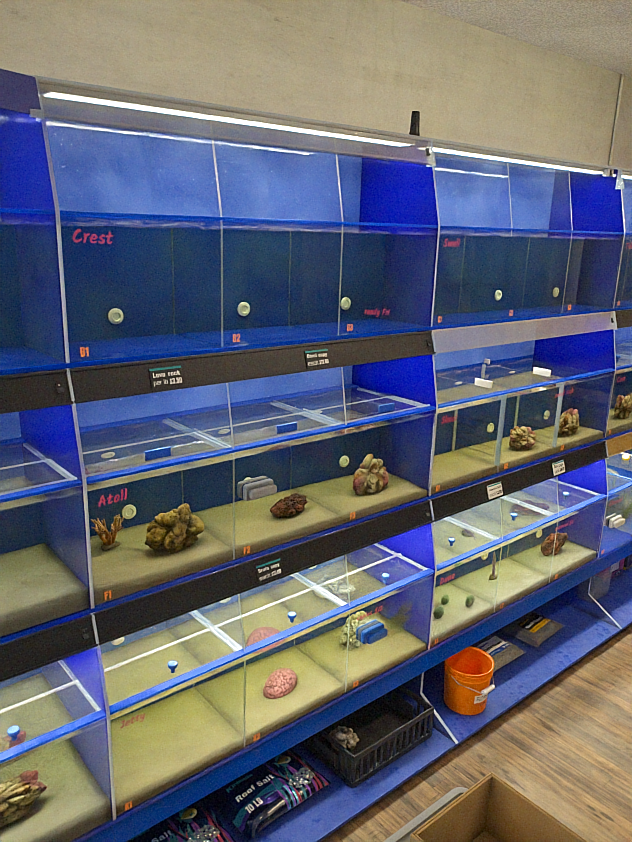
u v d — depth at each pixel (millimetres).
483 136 3400
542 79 3593
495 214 2969
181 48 2322
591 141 4013
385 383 2505
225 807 2178
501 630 3237
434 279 2260
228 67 2447
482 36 3234
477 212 2889
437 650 2604
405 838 1225
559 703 2820
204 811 2133
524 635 3203
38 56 2049
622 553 3492
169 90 2329
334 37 2705
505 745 2579
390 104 2968
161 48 2279
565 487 3390
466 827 1186
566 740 2615
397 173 2309
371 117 2917
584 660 3110
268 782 2239
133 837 2024
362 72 2832
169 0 2259
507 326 3216
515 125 3538
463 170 2774
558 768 2477
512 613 2901
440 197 2724
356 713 2646
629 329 4002
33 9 2012
